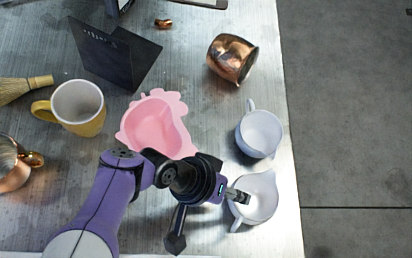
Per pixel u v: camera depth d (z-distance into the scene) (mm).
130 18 827
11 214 626
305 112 1818
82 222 278
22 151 606
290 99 1836
